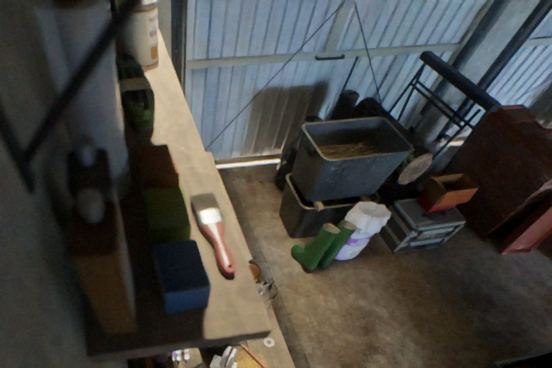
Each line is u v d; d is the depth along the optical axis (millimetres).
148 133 535
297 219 2068
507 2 1890
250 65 2037
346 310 1944
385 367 1760
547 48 2250
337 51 2020
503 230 2203
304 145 1826
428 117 2497
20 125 238
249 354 890
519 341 1853
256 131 2438
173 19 1721
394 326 1892
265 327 351
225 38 1872
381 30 1989
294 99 2280
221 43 1905
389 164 1762
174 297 326
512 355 1808
